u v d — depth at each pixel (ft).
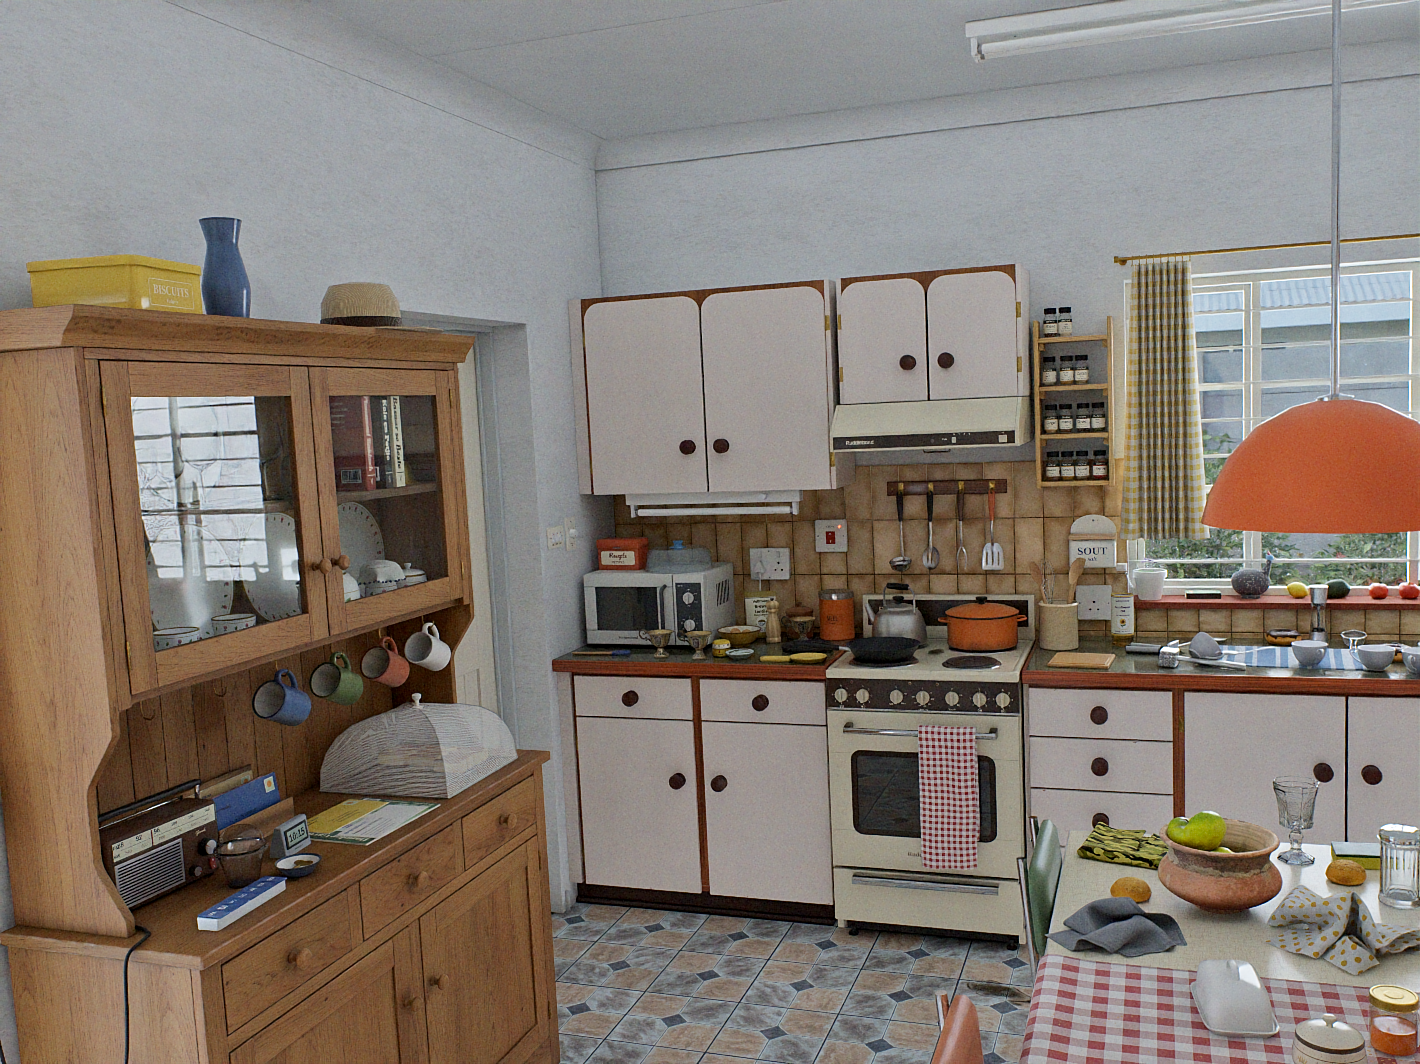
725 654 14.018
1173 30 10.815
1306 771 11.945
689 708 13.957
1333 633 13.452
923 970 12.661
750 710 13.723
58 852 7.336
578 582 15.032
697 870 14.152
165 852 7.822
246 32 9.597
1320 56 12.727
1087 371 13.762
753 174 14.964
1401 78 12.679
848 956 13.064
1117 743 12.487
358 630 9.432
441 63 11.675
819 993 12.270
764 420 14.148
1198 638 12.438
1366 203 12.907
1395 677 11.581
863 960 12.954
